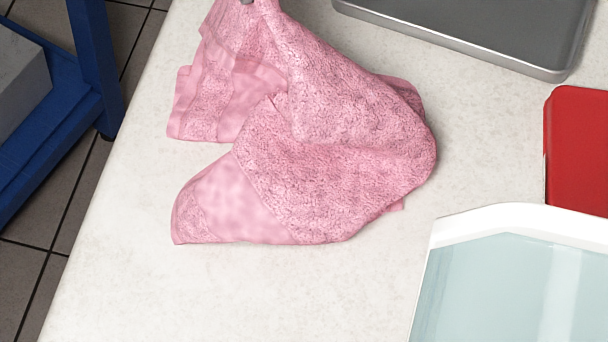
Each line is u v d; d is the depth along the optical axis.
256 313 0.732
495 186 0.781
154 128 0.801
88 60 1.682
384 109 0.726
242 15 0.717
